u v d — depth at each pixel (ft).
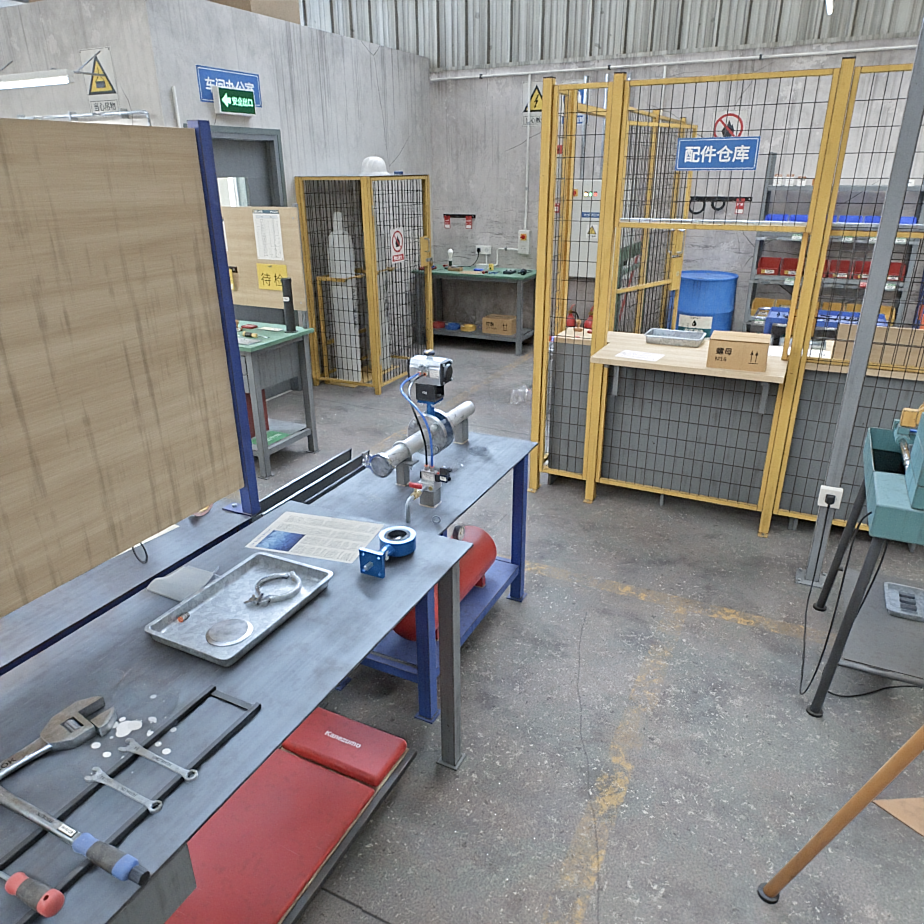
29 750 4.277
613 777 7.408
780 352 11.796
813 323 10.976
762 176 20.565
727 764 7.555
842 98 9.639
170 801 3.989
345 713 8.314
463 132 24.036
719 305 20.682
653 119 17.825
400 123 22.790
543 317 12.679
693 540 12.078
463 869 6.452
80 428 5.397
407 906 6.133
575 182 22.339
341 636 5.384
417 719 8.213
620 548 11.847
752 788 7.261
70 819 3.884
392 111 22.281
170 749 4.348
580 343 12.872
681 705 8.388
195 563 6.403
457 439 9.667
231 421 6.835
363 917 6.047
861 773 7.428
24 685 4.902
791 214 20.575
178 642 5.147
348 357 20.627
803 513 11.931
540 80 22.353
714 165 10.663
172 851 3.696
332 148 19.969
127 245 5.496
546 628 9.811
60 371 5.174
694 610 10.177
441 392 8.766
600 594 10.579
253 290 15.193
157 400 6.002
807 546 11.853
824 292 20.900
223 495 6.906
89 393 5.416
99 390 5.489
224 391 6.685
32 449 5.082
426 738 7.938
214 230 6.186
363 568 6.226
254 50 16.807
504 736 7.956
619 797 7.173
